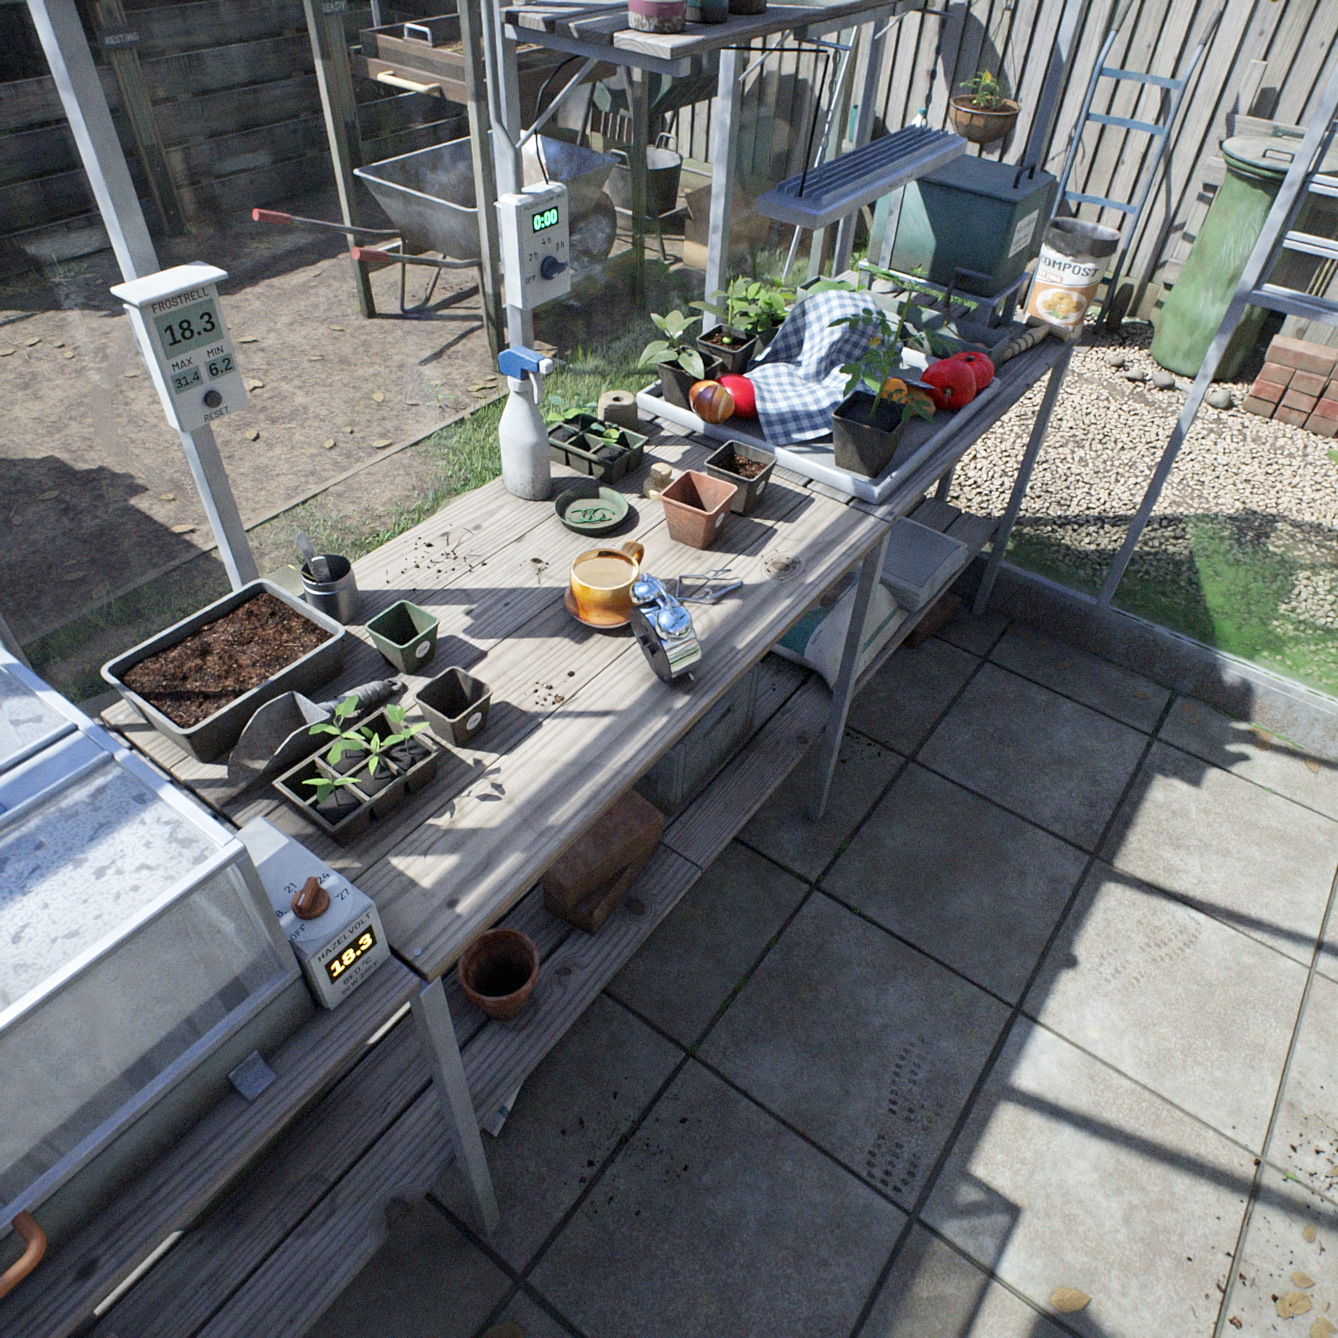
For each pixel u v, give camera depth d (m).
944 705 2.429
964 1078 1.734
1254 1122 1.703
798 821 2.139
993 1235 1.552
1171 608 2.424
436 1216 1.535
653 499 1.615
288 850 0.958
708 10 1.226
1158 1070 1.764
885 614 2.163
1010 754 2.318
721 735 1.828
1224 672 2.407
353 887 0.934
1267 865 2.112
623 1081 1.703
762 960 1.892
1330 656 2.254
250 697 1.153
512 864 1.077
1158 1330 1.466
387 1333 1.419
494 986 1.518
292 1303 1.205
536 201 1.377
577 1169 1.594
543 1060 1.724
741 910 1.969
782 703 2.018
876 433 1.606
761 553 1.521
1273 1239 1.567
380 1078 1.412
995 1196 1.595
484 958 1.488
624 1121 1.654
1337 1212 1.602
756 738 1.937
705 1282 1.485
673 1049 1.750
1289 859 2.127
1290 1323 1.482
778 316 1.916
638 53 1.170
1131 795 2.237
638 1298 1.466
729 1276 1.493
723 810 1.801
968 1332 1.454
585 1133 1.636
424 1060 1.434
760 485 1.569
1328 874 2.102
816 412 1.759
